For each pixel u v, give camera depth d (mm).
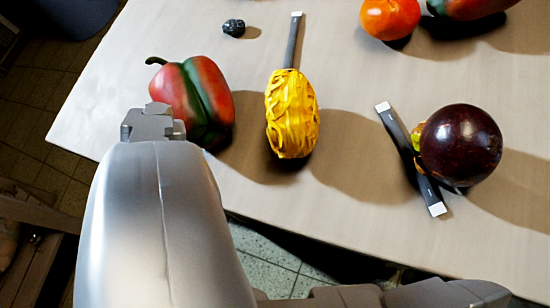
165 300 51
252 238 1033
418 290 83
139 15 465
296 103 224
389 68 288
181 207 68
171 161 84
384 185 246
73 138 395
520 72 242
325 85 303
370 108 278
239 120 318
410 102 267
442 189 229
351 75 298
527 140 219
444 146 188
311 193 264
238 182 290
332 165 268
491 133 178
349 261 905
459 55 269
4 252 959
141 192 69
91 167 1414
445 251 210
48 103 1778
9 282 970
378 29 274
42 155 1589
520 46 252
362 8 285
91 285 52
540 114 223
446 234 215
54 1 1624
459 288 86
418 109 262
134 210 64
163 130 117
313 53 323
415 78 275
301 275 933
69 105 430
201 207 71
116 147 89
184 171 81
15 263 997
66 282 1195
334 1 346
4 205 764
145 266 55
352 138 272
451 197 224
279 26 355
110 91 408
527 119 225
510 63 249
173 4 446
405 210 233
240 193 284
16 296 934
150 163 81
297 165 278
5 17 2127
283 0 373
